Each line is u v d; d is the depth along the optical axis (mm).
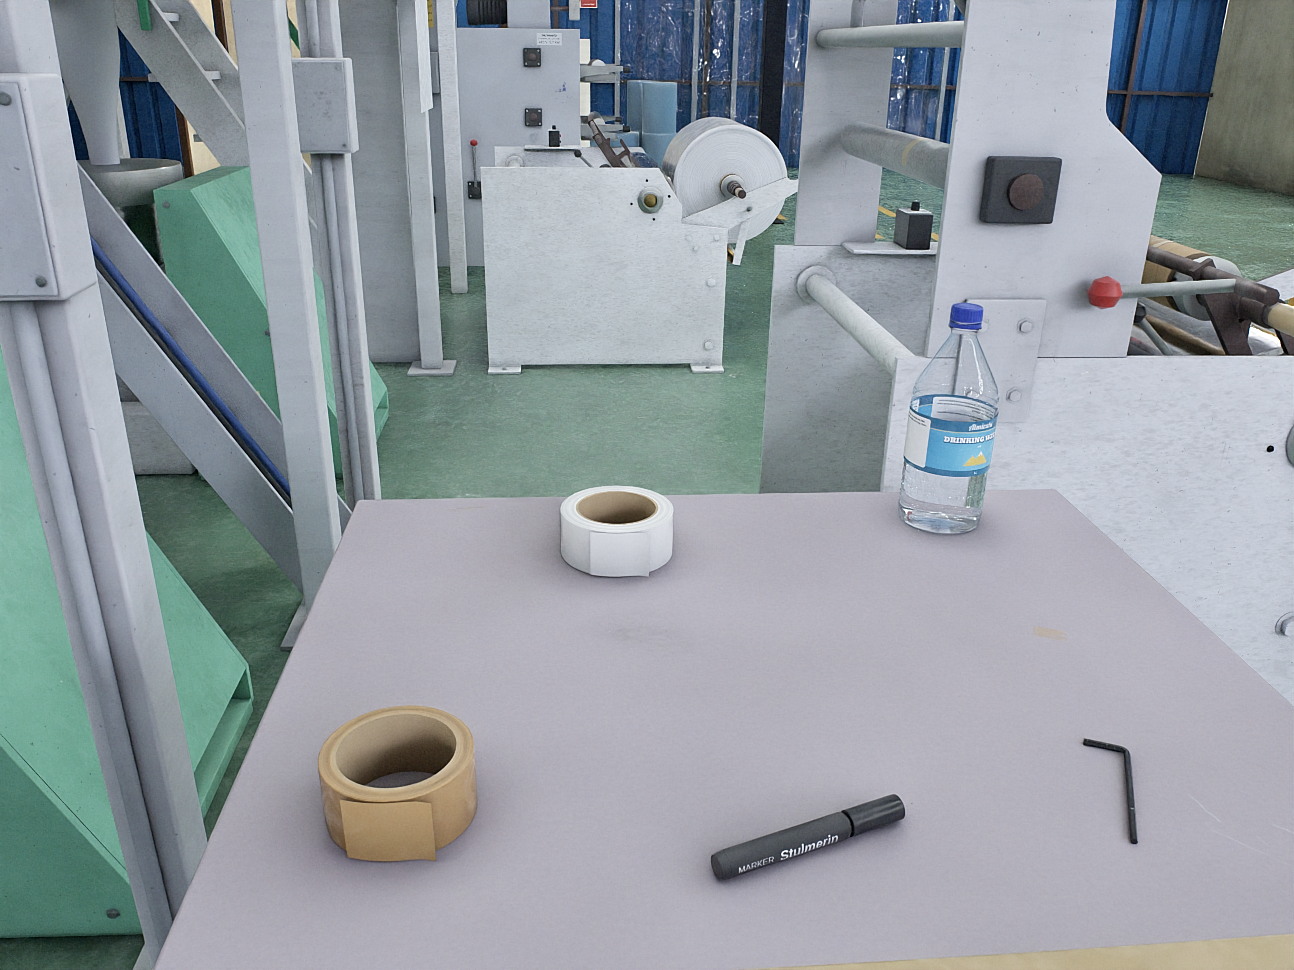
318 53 2235
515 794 689
